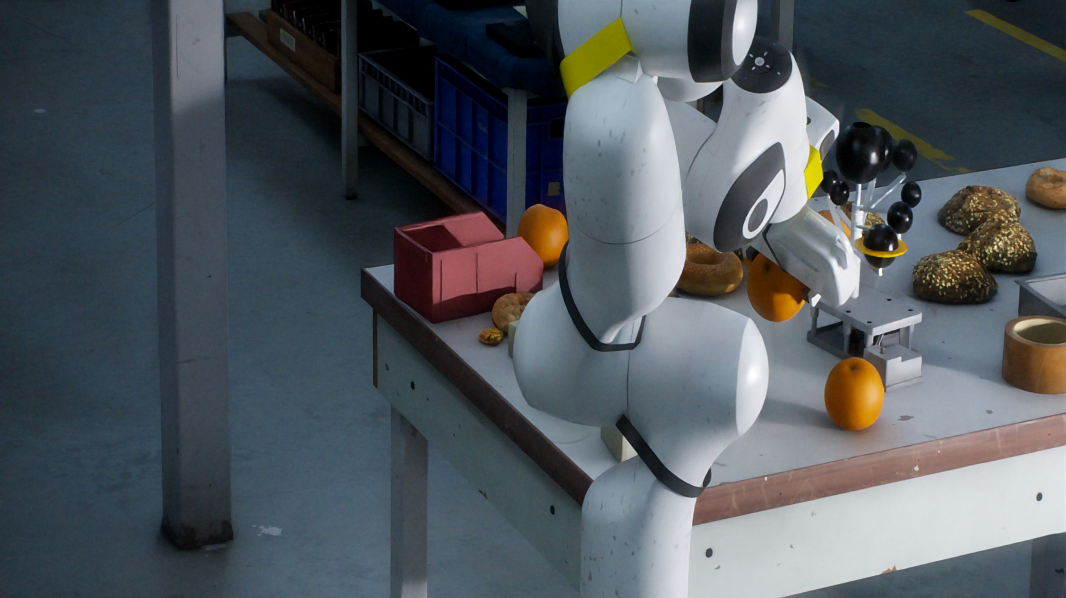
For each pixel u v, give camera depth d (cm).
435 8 587.8
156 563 480.5
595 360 263.8
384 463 520.6
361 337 575.3
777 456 315.7
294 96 719.4
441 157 616.2
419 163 624.1
